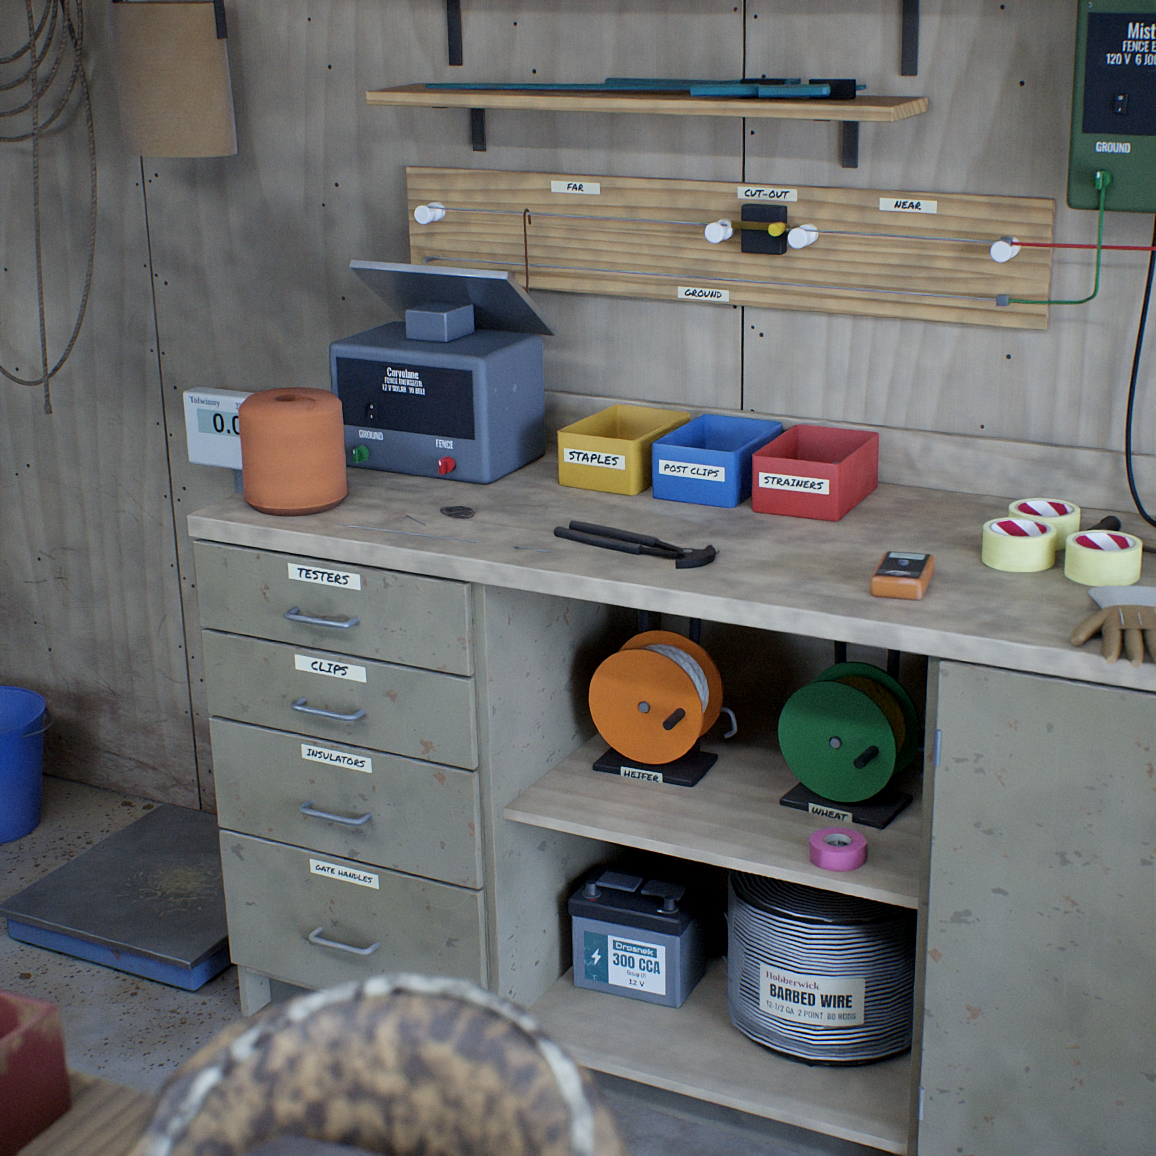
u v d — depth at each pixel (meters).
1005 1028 2.607
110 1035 3.278
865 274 3.016
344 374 3.192
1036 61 2.816
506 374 3.130
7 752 3.883
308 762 3.056
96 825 4.033
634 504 3.023
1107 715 2.406
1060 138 2.833
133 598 3.987
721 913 3.411
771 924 2.902
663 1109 3.031
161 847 3.750
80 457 3.939
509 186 3.264
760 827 2.881
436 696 2.895
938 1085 2.685
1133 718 2.391
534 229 3.267
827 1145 2.903
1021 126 2.854
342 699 2.984
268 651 3.026
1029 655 2.430
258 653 3.037
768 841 2.838
